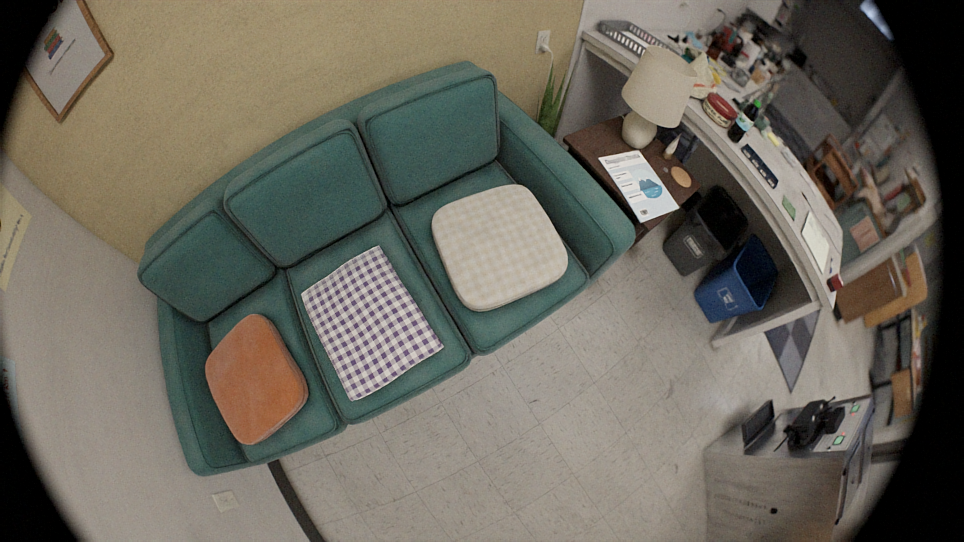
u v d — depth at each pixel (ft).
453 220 2.930
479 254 2.755
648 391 3.646
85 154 0.914
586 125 5.623
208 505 1.470
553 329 4.136
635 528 2.657
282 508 2.513
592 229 2.717
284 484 2.927
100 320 1.274
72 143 0.712
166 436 1.549
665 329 4.041
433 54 2.806
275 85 2.101
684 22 3.873
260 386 2.209
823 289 1.573
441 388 3.814
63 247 0.875
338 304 2.675
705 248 3.614
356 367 2.441
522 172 3.348
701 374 3.657
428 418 3.634
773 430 2.149
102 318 1.313
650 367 3.803
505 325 2.786
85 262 1.209
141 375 1.626
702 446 3.111
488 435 3.525
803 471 1.036
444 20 2.473
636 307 4.225
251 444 2.059
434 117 2.557
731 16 4.076
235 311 2.826
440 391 3.796
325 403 2.507
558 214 3.102
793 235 1.896
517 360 3.963
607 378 3.787
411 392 2.565
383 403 2.510
